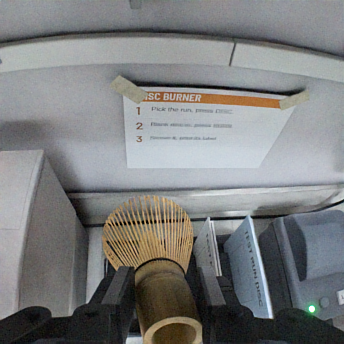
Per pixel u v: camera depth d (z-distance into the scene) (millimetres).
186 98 245
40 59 182
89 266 388
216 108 259
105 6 169
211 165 347
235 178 399
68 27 180
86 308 71
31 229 188
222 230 444
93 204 401
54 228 243
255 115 271
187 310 91
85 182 376
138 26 187
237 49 191
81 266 339
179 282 108
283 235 349
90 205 404
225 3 174
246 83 244
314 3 169
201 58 198
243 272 322
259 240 421
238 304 77
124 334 84
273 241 373
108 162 338
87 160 331
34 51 174
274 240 370
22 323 60
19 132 273
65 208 284
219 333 62
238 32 196
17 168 206
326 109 279
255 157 339
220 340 59
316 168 395
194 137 296
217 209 453
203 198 411
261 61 202
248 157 338
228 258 377
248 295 301
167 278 108
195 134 291
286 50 192
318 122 299
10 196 189
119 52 187
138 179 380
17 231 174
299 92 256
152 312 91
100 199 389
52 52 178
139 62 197
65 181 369
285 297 325
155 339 94
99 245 410
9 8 154
